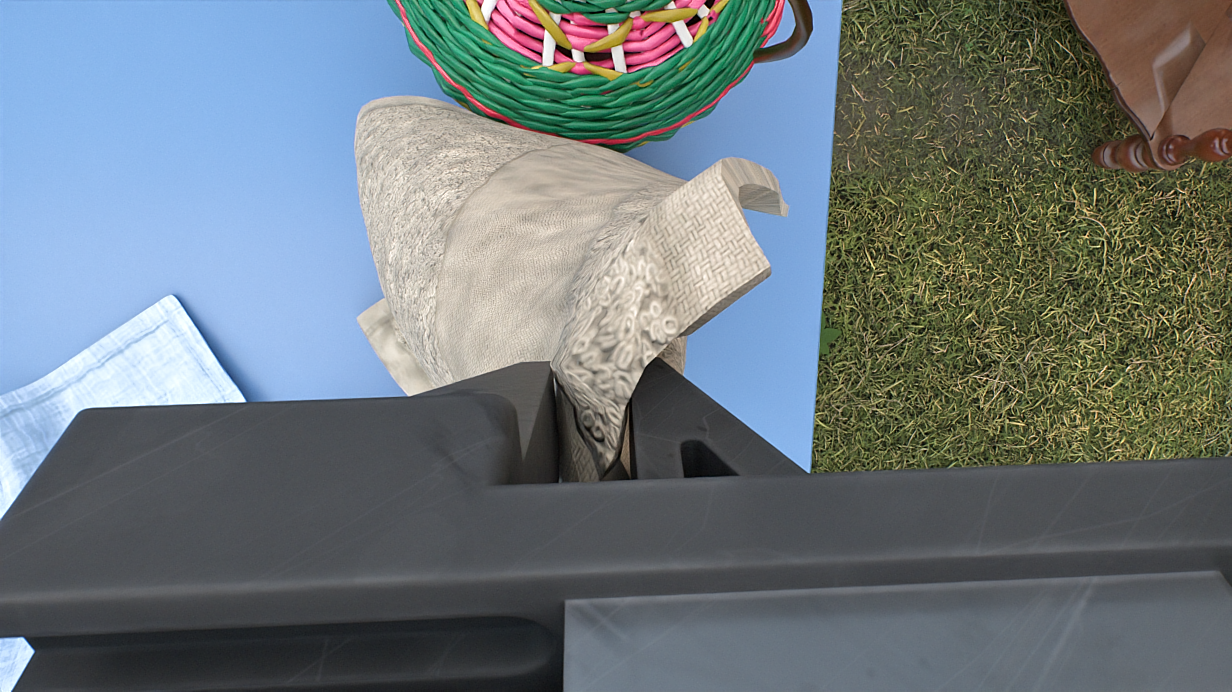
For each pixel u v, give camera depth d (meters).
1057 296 1.463
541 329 0.124
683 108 0.305
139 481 0.052
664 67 0.288
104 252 0.429
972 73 1.382
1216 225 1.474
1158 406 1.521
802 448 0.490
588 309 0.097
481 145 0.239
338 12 0.423
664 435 0.092
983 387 1.475
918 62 1.369
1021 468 0.053
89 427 0.056
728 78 0.310
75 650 0.054
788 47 0.280
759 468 0.088
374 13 0.425
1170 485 0.051
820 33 0.452
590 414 0.097
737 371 0.477
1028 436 1.501
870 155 1.385
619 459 0.104
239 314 0.441
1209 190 1.464
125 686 0.052
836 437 1.456
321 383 0.452
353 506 0.050
